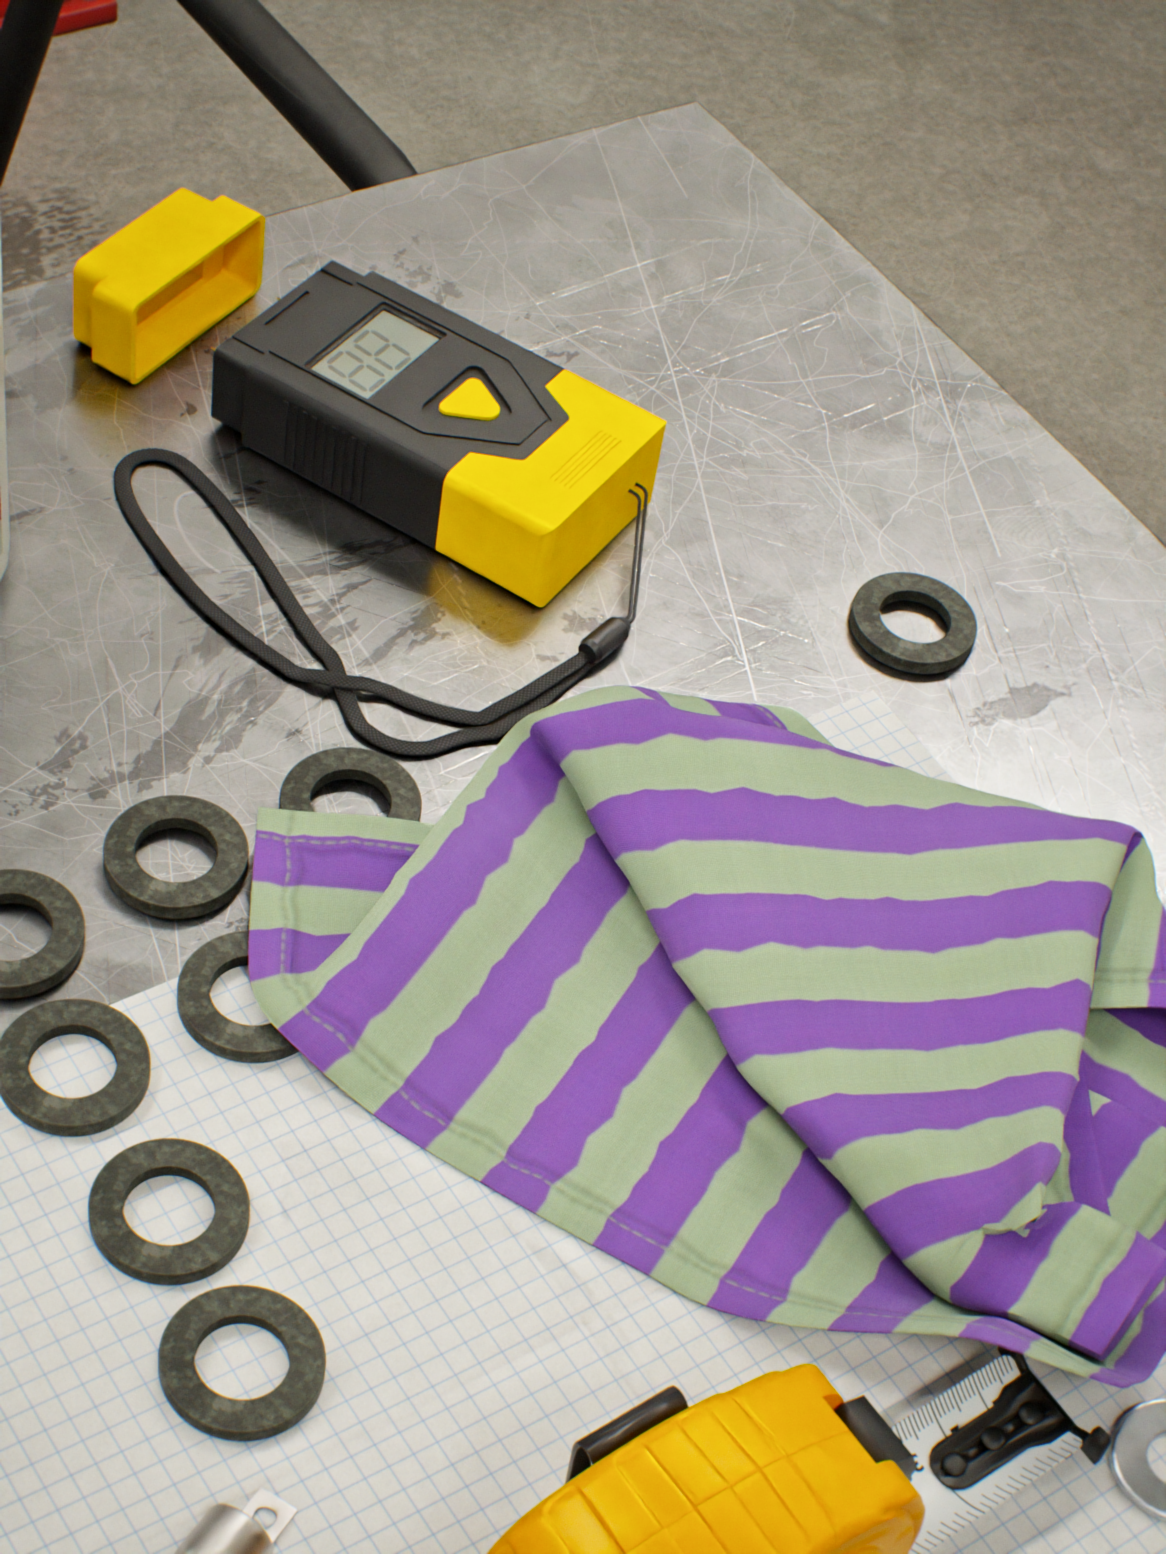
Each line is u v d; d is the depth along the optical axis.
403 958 0.507
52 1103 0.485
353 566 0.597
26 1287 0.463
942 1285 0.471
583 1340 0.471
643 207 0.704
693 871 0.522
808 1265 0.484
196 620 0.580
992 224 2.280
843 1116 0.489
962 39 2.487
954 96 2.414
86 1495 0.438
